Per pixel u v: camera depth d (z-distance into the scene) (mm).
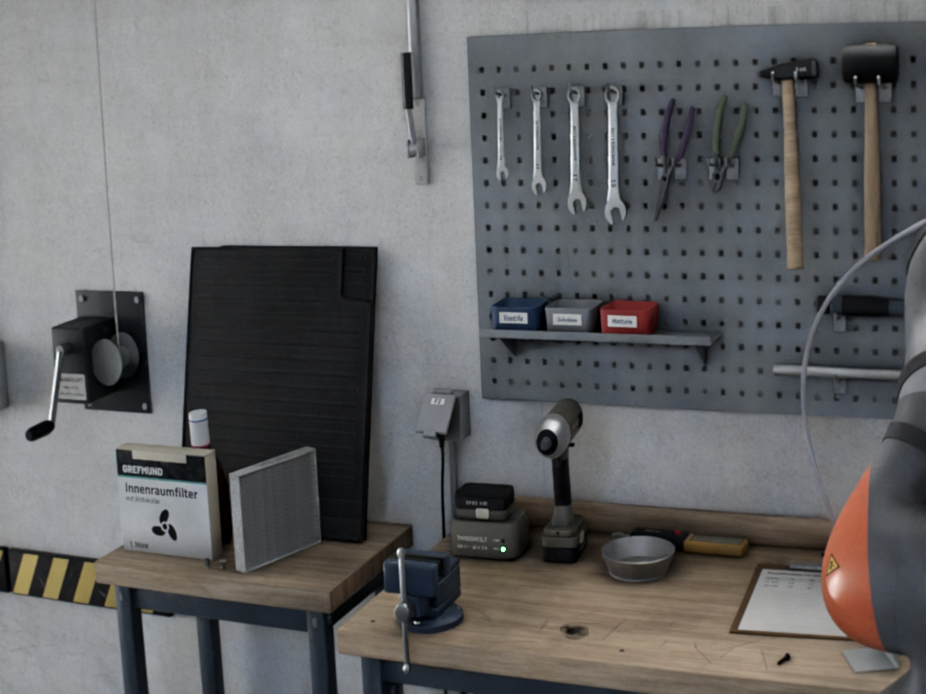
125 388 3695
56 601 3903
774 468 3079
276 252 3445
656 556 3047
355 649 2824
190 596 3263
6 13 3676
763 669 2547
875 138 2837
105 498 3782
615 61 3065
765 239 2999
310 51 3354
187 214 3550
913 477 2103
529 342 3238
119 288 3663
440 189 3281
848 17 2877
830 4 2887
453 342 3326
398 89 3283
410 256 3335
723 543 3044
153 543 3339
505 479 3327
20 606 3958
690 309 3084
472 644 2730
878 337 2938
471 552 3126
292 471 3280
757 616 2745
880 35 2845
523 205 3210
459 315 3310
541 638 2735
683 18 3009
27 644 3970
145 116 3556
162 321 3627
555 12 3114
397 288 3360
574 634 2741
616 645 2684
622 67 3076
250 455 3444
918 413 2123
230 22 3424
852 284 2942
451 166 3262
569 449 3255
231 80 3447
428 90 3255
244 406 3459
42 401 3816
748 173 2992
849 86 2884
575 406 3109
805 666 2544
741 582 2914
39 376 3807
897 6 2836
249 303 3467
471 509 3133
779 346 3036
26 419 3847
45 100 3667
